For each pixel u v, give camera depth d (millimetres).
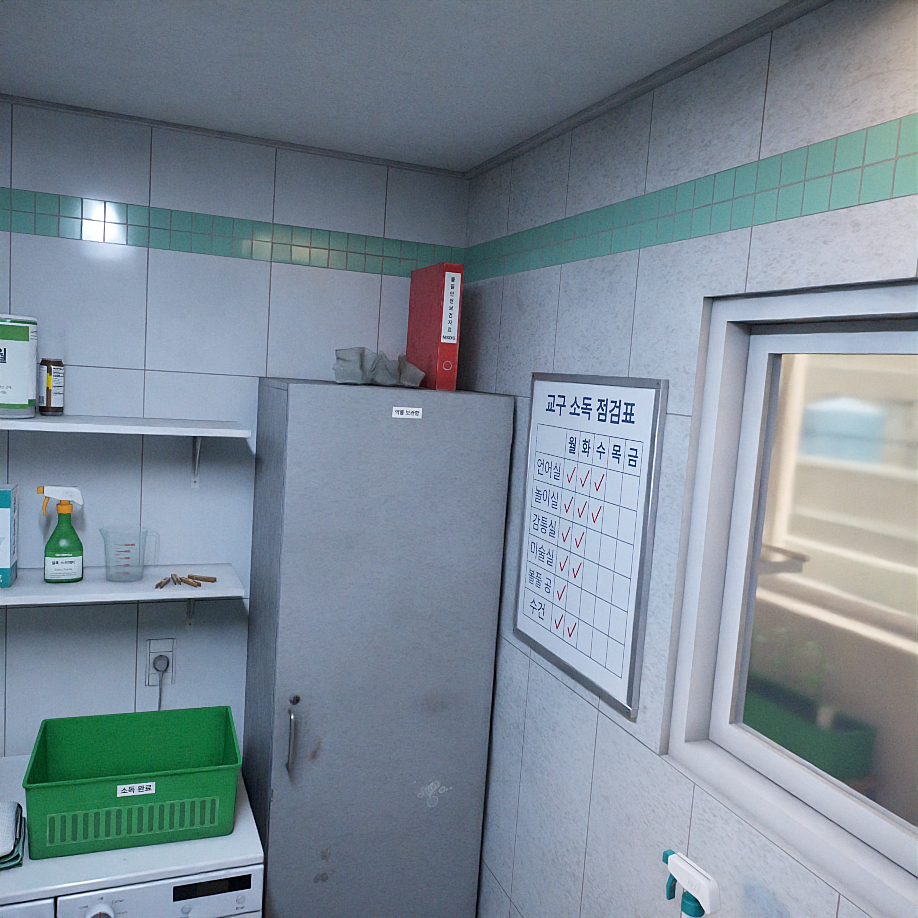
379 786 1958
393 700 1944
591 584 1644
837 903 1085
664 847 1427
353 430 1827
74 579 1909
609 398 1599
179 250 2054
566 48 1381
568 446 1742
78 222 1962
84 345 2000
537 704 1869
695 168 1394
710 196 1355
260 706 2006
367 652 1904
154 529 2113
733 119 1309
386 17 1308
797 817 1190
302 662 1848
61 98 1855
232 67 1581
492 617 2017
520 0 1217
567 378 1745
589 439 1663
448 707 2002
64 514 1894
